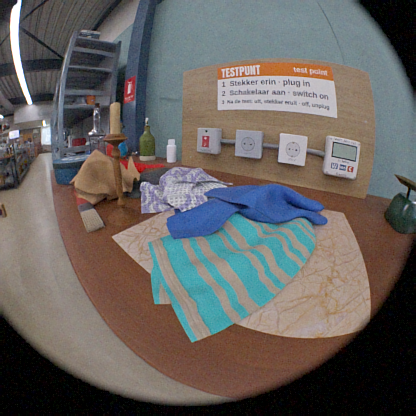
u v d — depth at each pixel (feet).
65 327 0.842
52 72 11.939
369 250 0.239
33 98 15.831
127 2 4.119
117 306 0.270
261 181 1.451
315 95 0.980
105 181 0.987
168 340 0.187
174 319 0.258
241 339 0.175
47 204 5.468
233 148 1.668
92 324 1.274
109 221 0.714
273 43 1.623
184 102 1.962
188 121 1.981
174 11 2.544
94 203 0.833
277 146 1.311
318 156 1.092
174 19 2.619
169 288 0.346
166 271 0.407
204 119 1.827
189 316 0.254
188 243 0.502
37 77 11.106
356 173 0.754
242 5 1.600
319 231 0.552
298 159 1.125
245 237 0.541
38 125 24.568
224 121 1.671
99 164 0.935
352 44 0.614
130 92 3.248
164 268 0.417
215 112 1.717
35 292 1.183
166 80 3.165
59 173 1.132
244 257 0.410
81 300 1.759
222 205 0.673
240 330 0.206
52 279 1.905
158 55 3.175
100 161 0.930
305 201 0.726
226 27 1.998
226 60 2.227
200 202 0.852
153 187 1.041
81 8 3.918
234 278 0.362
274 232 0.515
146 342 0.171
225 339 0.184
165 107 3.327
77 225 0.625
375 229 0.327
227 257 0.426
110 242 0.558
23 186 6.910
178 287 0.350
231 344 0.165
